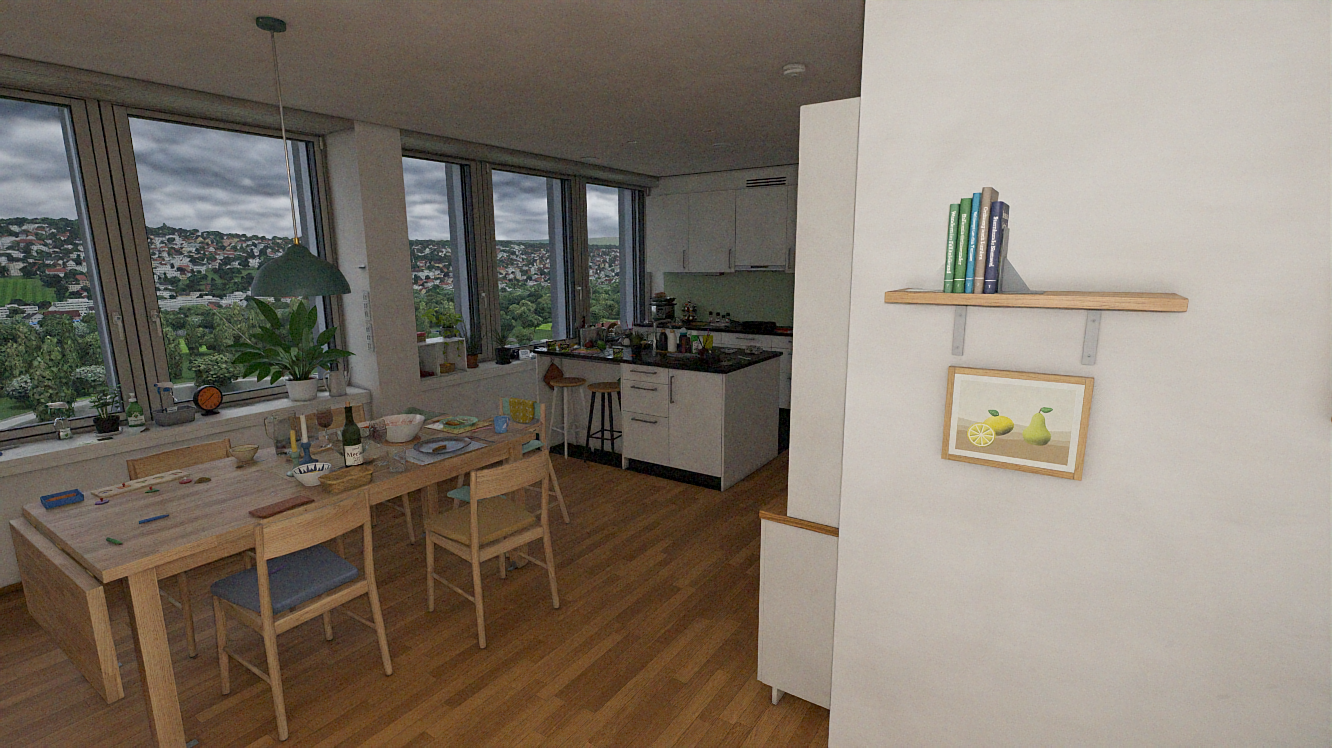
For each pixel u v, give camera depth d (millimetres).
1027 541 1519
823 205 1914
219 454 3031
